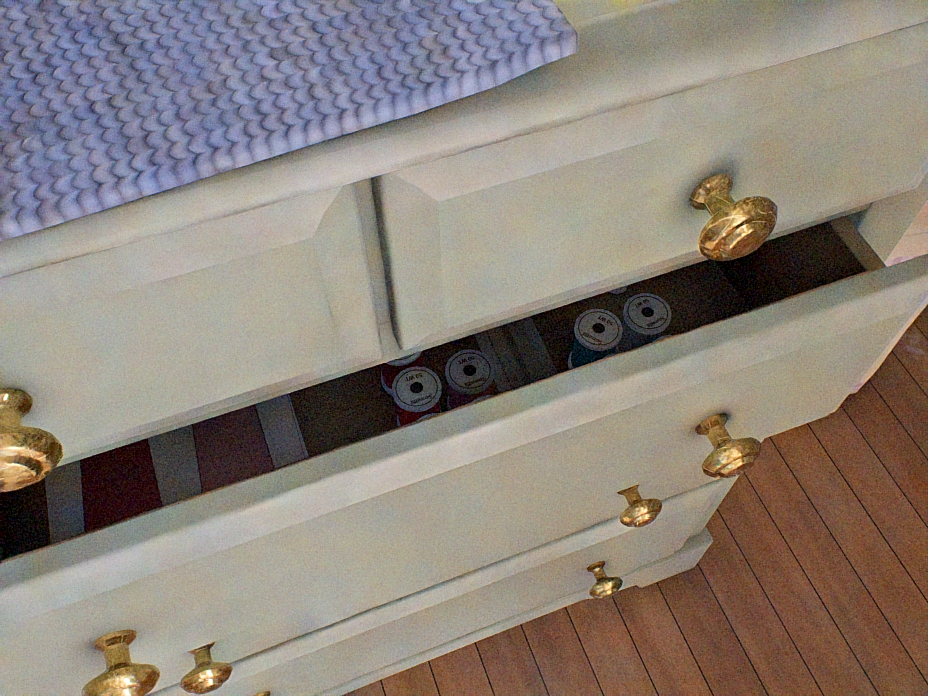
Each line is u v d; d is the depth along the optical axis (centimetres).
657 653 96.7
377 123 23.6
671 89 26.4
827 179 38.3
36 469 29.0
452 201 30.1
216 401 35.0
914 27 32.6
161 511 36.4
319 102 23.2
